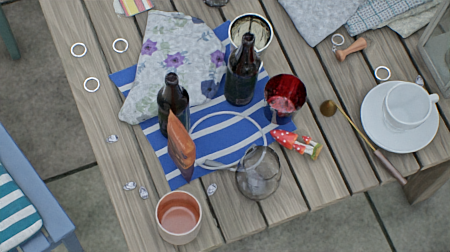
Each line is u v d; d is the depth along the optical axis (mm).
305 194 1413
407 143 1438
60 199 2175
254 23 1431
